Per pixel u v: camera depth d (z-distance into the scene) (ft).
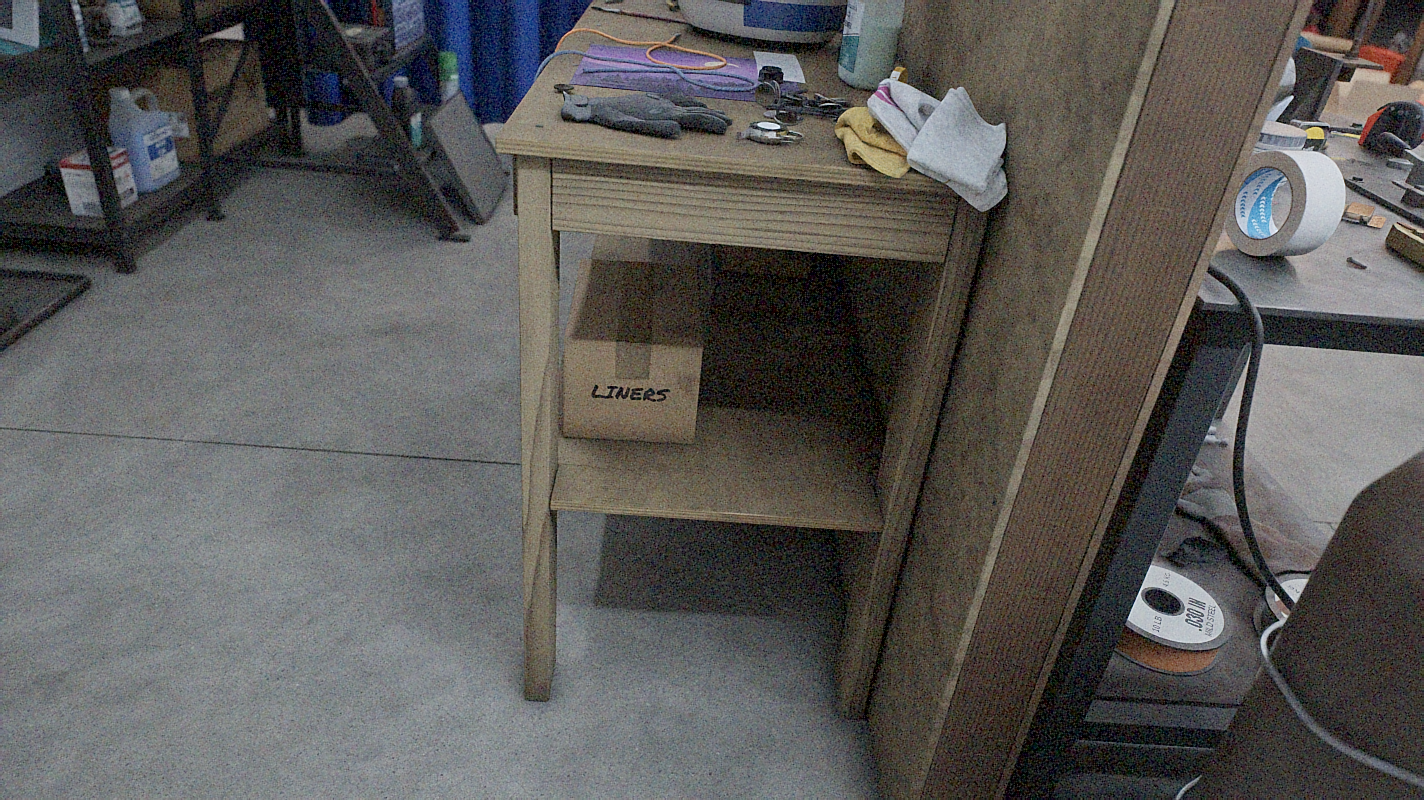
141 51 8.558
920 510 4.249
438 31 11.762
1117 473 3.189
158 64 9.653
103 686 4.711
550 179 3.465
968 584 3.535
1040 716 4.319
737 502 4.328
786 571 5.930
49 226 8.403
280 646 5.031
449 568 5.668
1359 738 2.267
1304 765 2.398
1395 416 8.549
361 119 13.554
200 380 7.207
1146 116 2.577
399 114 9.500
